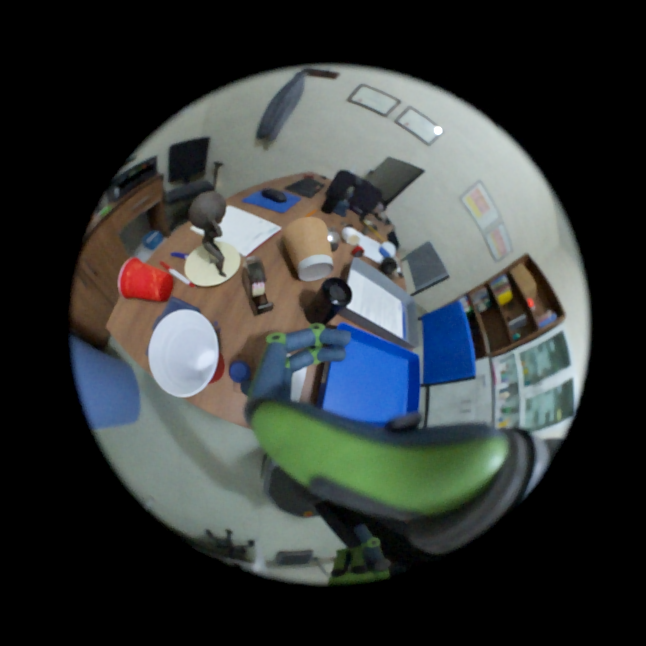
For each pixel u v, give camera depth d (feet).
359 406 0.838
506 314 3.096
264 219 1.106
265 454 1.887
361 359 0.978
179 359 0.383
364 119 1.034
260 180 2.837
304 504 1.271
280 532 0.950
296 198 1.489
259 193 1.241
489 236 2.371
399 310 1.387
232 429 2.046
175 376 0.310
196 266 0.639
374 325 1.018
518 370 1.793
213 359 0.590
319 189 1.907
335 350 0.422
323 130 1.472
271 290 0.885
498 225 1.859
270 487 1.270
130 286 0.278
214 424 1.909
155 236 1.737
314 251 0.823
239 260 0.819
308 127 1.384
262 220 1.054
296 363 0.395
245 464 1.802
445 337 1.951
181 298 0.587
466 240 2.993
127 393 0.731
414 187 2.408
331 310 0.747
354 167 2.247
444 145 0.939
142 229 1.336
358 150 1.914
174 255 0.593
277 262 0.985
